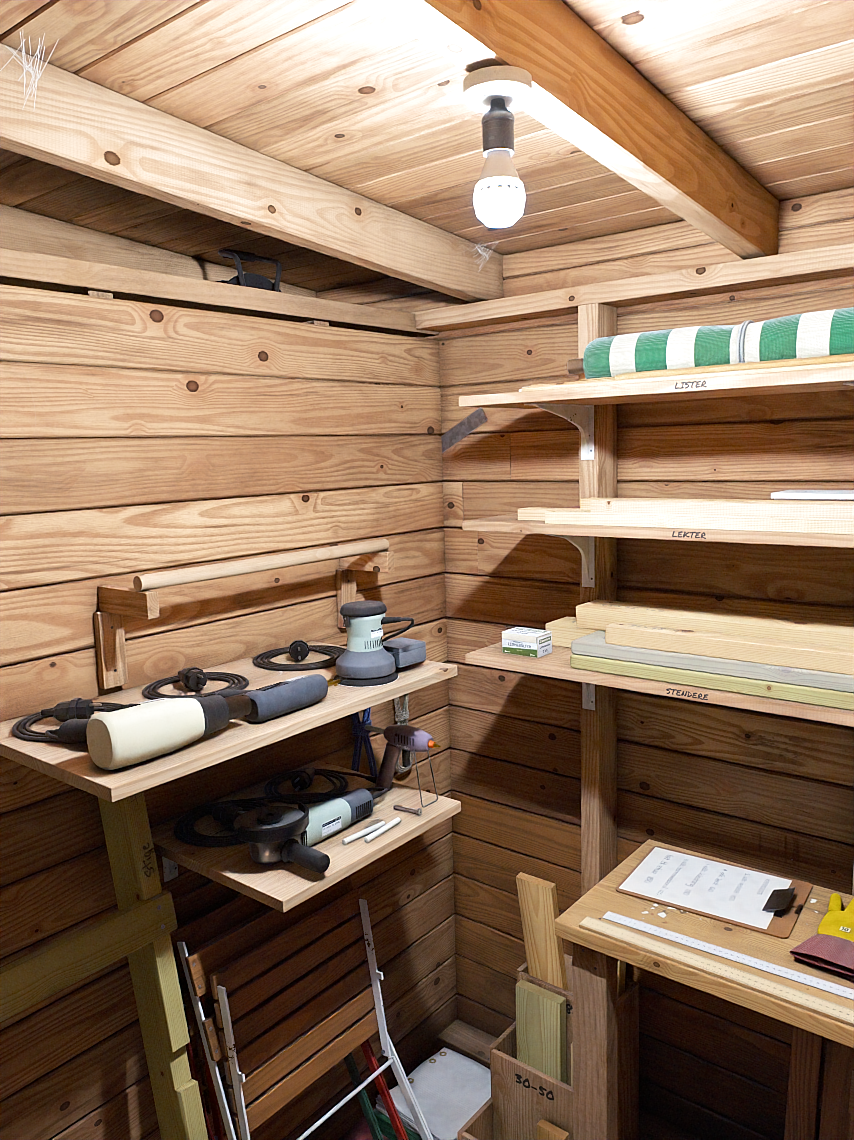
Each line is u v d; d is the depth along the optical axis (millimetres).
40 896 1504
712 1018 2020
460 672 2368
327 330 1957
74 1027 1571
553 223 1884
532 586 2186
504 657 1826
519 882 1986
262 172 1530
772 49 1152
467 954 2480
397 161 1557
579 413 1885
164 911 1505
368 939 1801
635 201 1738
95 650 1558
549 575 2150
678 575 1938
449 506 2320
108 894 1608
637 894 1709
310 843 1551
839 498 1474
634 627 1652
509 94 978
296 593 1932
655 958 1506
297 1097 2033
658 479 1941
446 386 2290
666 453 1921
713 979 1442
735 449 1824
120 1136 1660
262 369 1817
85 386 1511
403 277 1888
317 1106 2089
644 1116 2144
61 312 1469
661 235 1868
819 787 1801
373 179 1646
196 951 1561
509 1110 1977
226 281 2084
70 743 1298
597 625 1841
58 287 1497
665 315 1885
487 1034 2461
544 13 1017
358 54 1185
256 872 1480
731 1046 1999
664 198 1372
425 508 2272
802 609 1778
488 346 2181
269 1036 1600
